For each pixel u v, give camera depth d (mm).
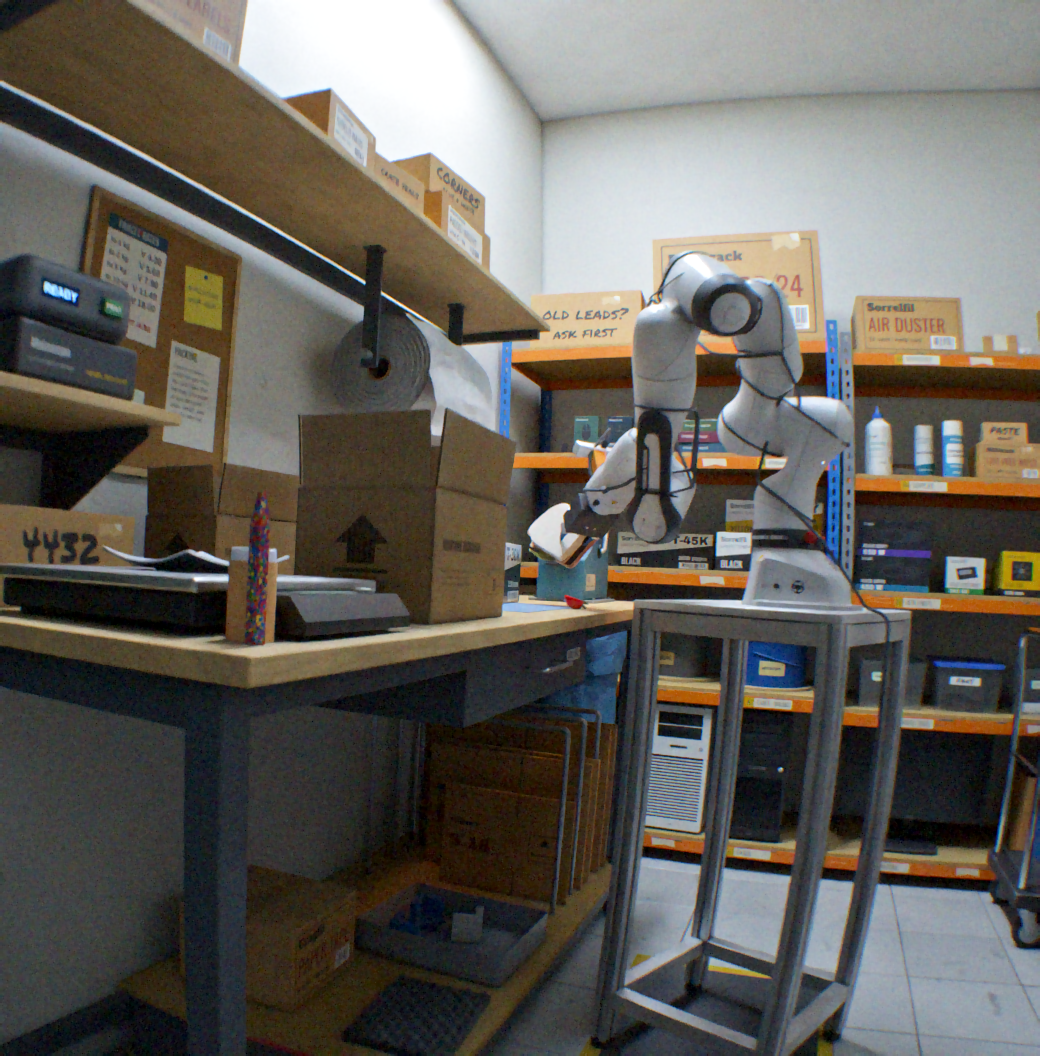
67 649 699
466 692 1105
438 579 1026
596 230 3220
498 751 2063
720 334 1215
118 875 1407
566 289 3282
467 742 2162
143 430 1126
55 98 1102
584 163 3243
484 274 1892
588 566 1985
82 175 1257
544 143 3329
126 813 1427
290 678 647
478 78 2707
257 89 1111
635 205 3139
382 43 2099
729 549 2535
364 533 1050
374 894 1892
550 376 3210
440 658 1024
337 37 1898
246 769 682
